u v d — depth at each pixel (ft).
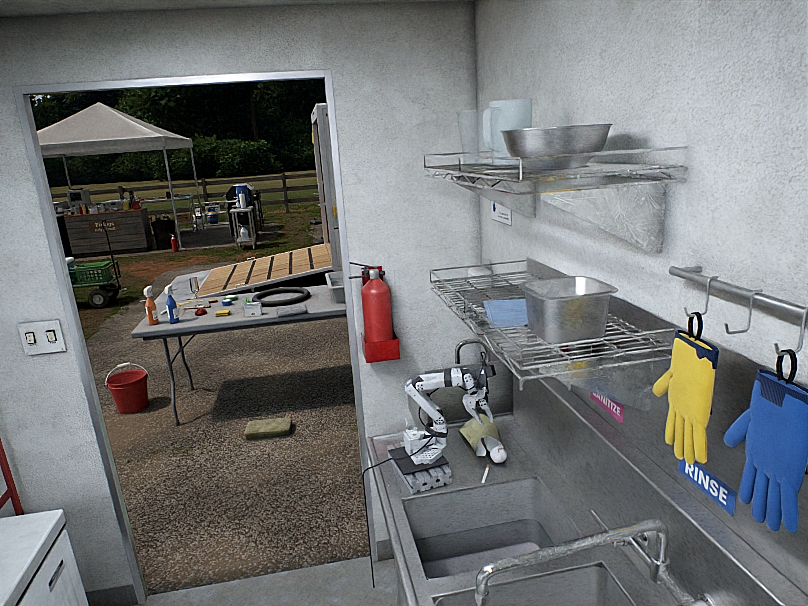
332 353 16.645
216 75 6.057
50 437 6.774
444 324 7.361
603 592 3.999
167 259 34.358
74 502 7.053
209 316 12.627
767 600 2.713
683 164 3.231
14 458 6.758
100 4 5.400
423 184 6.816
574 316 3.592
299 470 10.652
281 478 10.426
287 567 8.160
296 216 52.050
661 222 3.467
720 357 3.100
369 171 6.652
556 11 4.497
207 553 8.551
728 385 3.061
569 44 4.358
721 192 2.961
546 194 3.275
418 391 5.050
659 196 3.417
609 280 4.189
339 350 16.854
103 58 5.815
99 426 6.844
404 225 6.907
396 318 7.212
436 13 6.320
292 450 11.385
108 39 5.777
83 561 7.293
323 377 14.936
